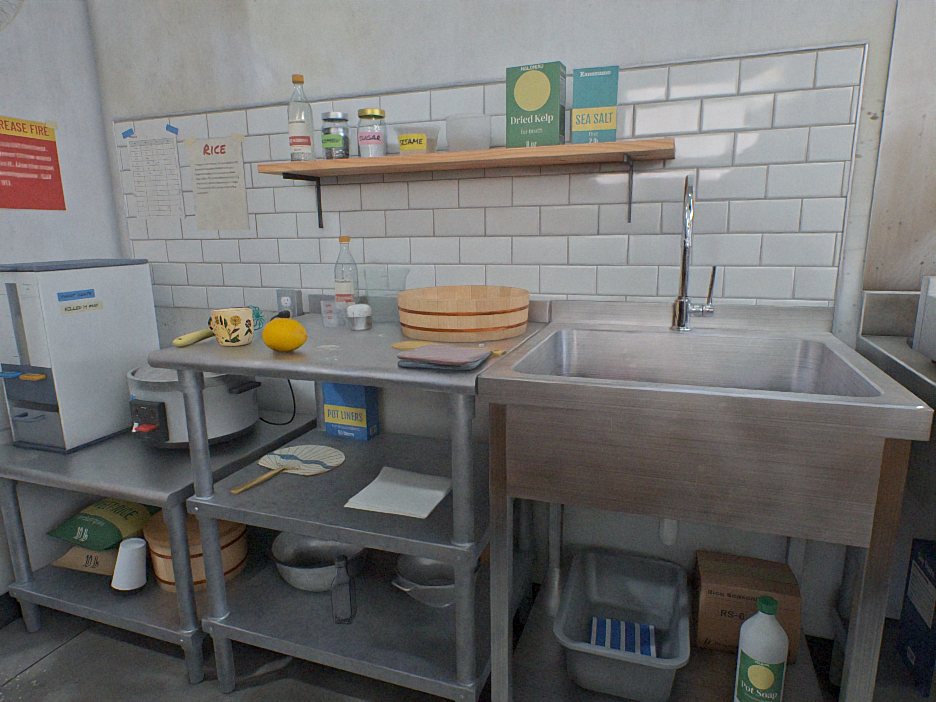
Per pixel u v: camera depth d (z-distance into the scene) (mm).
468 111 1552
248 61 1749
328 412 1777
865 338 1305
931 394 942
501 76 1510
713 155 1378
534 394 996
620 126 1434
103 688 1526
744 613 1299
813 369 1288
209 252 1937
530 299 1599
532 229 1558
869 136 1273
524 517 1664
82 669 1593
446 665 1284
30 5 1744
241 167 1822
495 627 1145
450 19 1524
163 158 1916
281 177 1786
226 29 1752
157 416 1551
